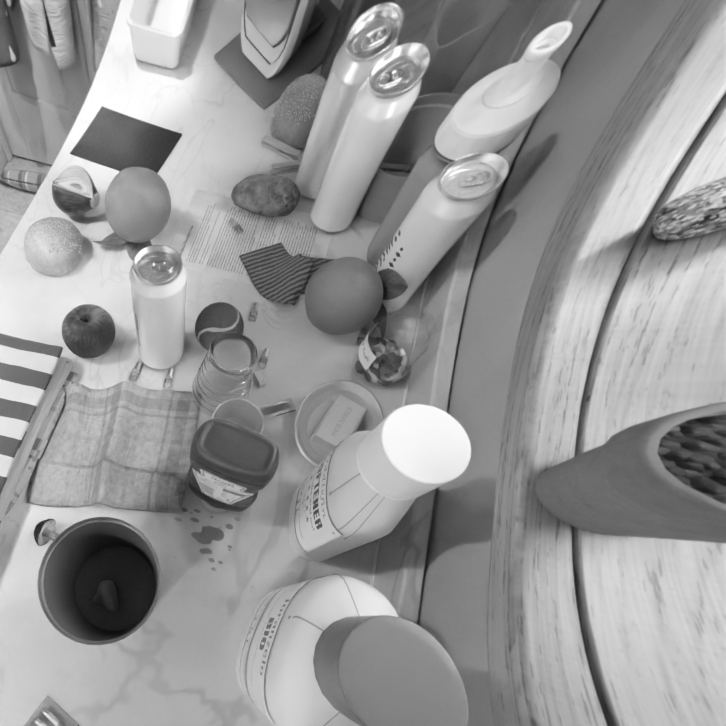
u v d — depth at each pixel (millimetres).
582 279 374
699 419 273
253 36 807
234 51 836
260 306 655
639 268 373
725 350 347
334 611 289
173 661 494
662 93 420
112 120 802
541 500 314
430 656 230
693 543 307
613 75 552
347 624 250
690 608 295
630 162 404
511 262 508
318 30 832
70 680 491
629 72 531
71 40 1598
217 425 412
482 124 504
